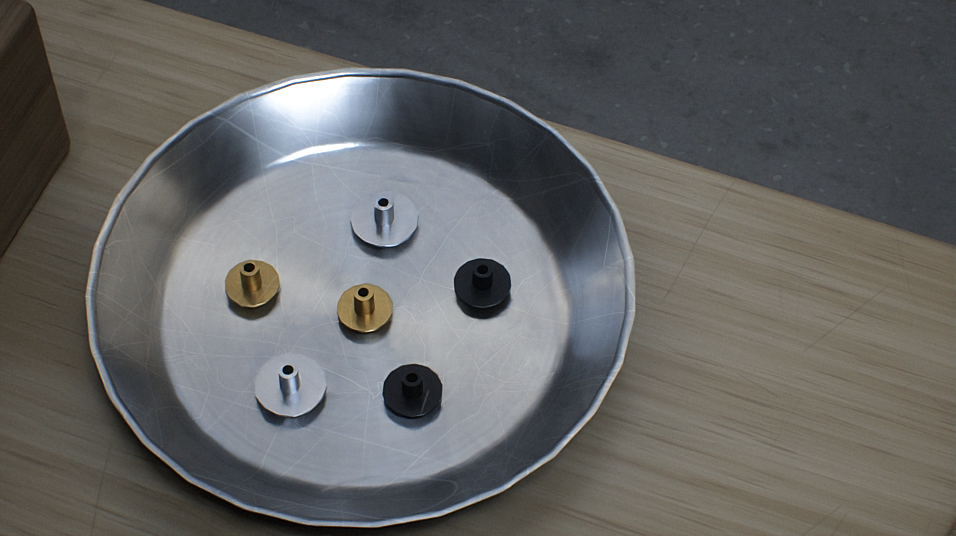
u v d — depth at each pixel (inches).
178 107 16.48
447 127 15.91
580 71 63.06
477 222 15.58
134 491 14.27
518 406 14.56
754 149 61.19
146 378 14.45
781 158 60.98
